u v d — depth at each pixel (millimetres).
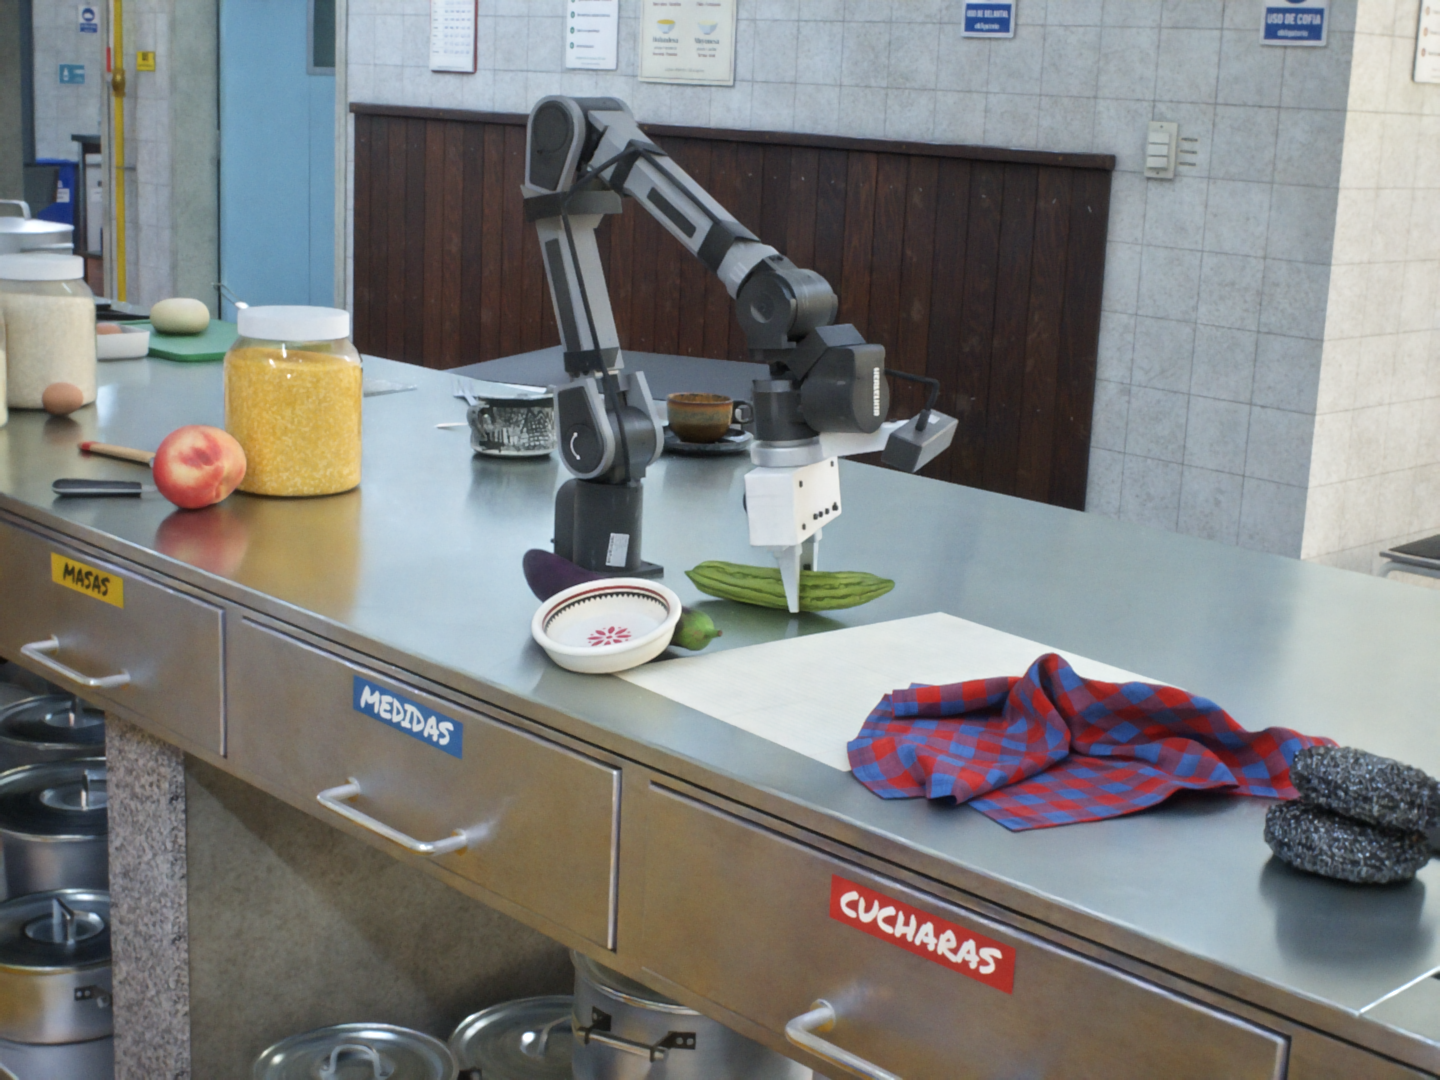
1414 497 4491
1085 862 1259
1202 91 4226
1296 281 4124
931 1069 1287
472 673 1596
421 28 6108
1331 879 1243
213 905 2107
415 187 6201
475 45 5926
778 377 1780
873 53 4853
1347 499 4285
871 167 4883
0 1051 2466
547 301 5815
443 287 6159
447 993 2350
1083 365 4511
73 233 13921
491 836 1596
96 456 2378
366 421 2686
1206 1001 1136
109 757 2122
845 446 1768
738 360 5287
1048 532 2196
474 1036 2314
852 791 1367
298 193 7538
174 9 7100
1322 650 1771
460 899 2337
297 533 2037
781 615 1808
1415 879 1253
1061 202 4499
